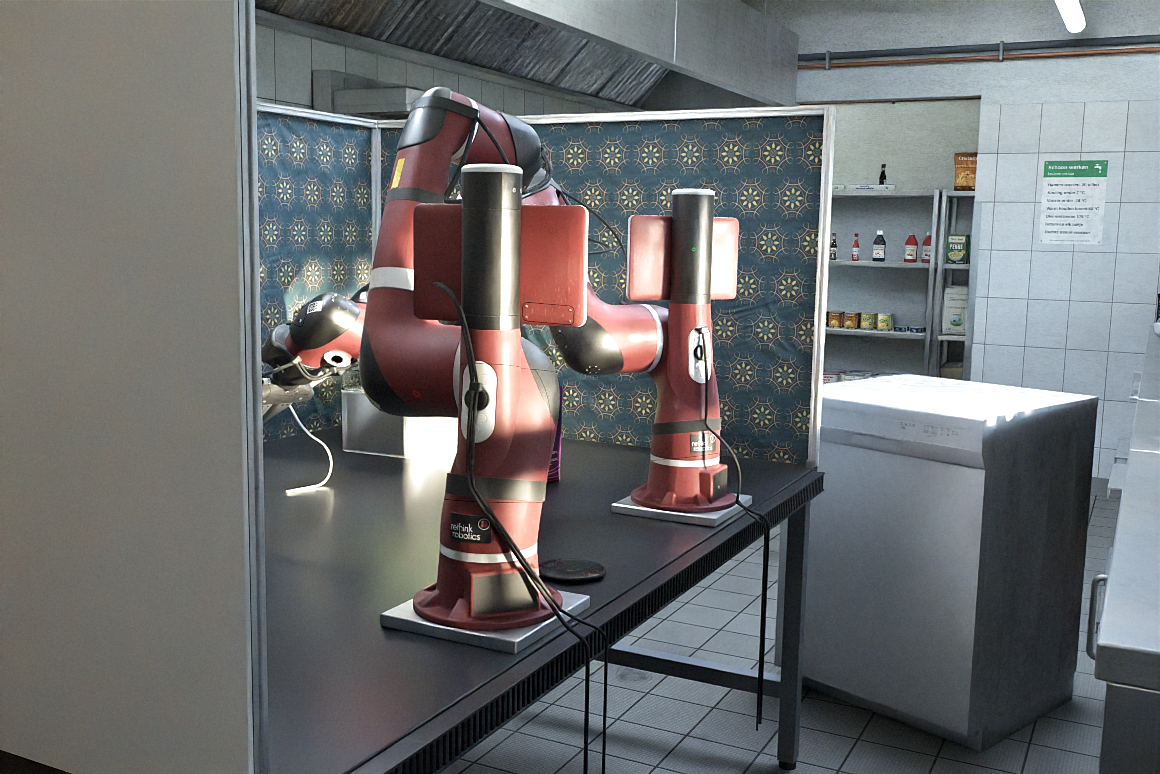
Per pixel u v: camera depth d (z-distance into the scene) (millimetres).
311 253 2969
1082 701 3218
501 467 1515
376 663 1416
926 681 2897
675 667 2872
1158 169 5565
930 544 2858
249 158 950
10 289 1076
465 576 1517
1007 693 2948
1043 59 5747
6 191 1064
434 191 1691
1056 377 5883
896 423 2872
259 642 1006
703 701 3166
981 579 2781
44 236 1047
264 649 1009
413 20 4463
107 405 1034
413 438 2687
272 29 4053
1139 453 2144
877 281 7925
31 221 1053
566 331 2144
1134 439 2297
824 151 2590
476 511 1511
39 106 1031
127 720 1070
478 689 1349
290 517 2121
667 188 2793
